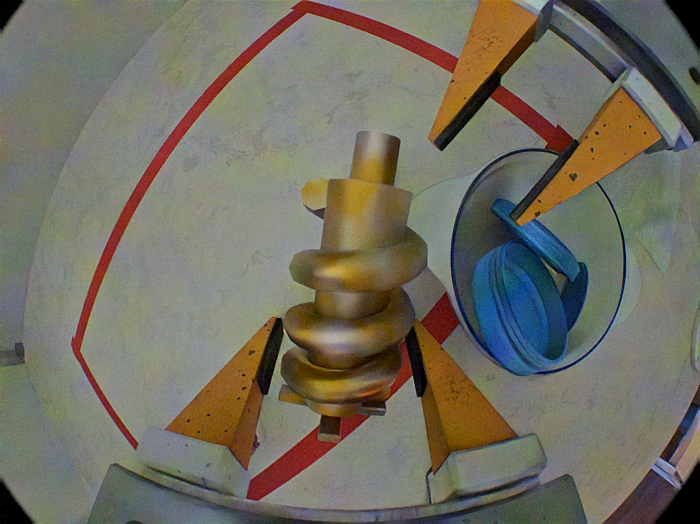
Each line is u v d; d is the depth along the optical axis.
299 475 0.196
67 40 0.160
